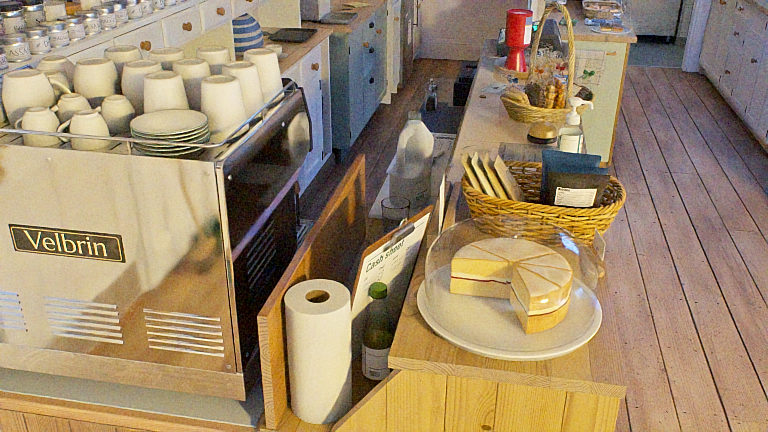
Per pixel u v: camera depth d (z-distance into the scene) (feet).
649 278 11.399
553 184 4.415
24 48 6.496
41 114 3.809
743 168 15.585
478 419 3.730
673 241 12.534
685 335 10.022
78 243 3.884
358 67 15.724
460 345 3.690
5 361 4.411
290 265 4.193
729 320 10.367
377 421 3.870
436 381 3.674
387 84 19.412
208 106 3.853
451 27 23.753
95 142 3.793
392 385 3.742
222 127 3.879
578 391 3.531
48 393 4.404
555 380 3.529
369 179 14.917
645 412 8.604
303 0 14.566
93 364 4.279
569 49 6.616
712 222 13.209
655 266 11.742
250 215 3.967
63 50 6.958
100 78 4.286
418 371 3.669
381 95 18.557
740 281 11.338
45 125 3.812
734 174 15.276
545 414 3.632
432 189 6.978
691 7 25.480
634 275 11.480
